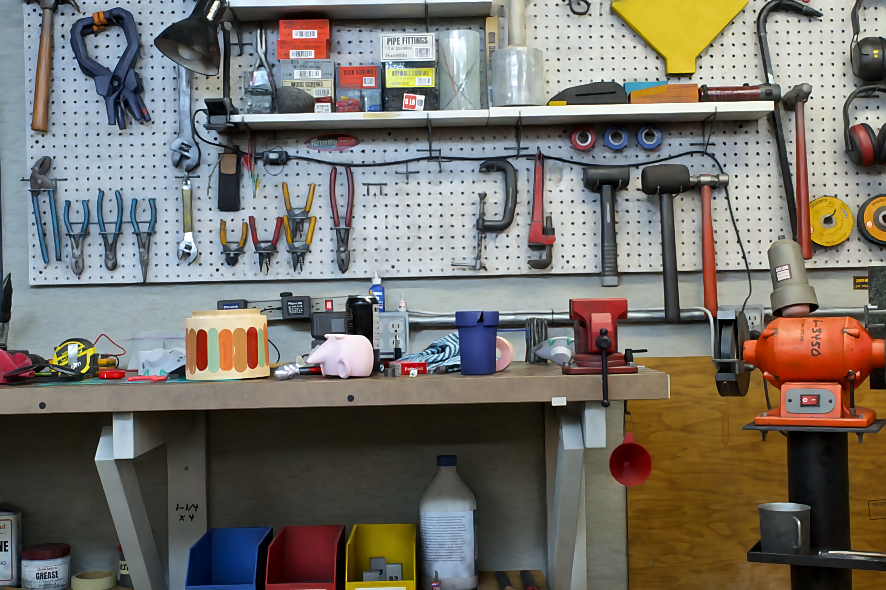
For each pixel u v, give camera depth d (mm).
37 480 2841
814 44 2838
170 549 2803
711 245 2797
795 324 2376
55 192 2824
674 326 2853
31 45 2827
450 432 2848
